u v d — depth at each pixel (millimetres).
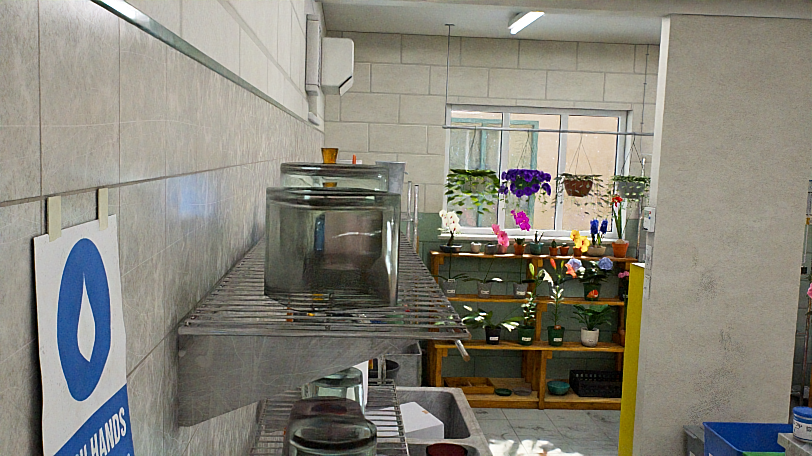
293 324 789
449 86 6084
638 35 5722
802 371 5997
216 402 827
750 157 3928
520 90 6121
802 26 3877
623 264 6147
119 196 586
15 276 405
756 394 4057
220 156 1049
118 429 562
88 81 510
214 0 1018
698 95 3880
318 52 3172
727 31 3856
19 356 414
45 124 439
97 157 532
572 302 5893
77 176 494
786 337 4035
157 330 720
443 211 5844
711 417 4055
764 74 3889
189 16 863
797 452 2734
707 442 3680
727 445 3484
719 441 3559
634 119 6201
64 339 465
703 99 3883
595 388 5850
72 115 482
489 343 5735
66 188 475
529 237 6263
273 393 830
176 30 799
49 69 443
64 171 471
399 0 3724
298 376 830
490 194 5716
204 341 820
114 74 565
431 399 3126
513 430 5310
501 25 5473
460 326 800
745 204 3951
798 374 6500
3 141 387
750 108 3902
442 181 6156
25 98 412
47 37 439
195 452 933
